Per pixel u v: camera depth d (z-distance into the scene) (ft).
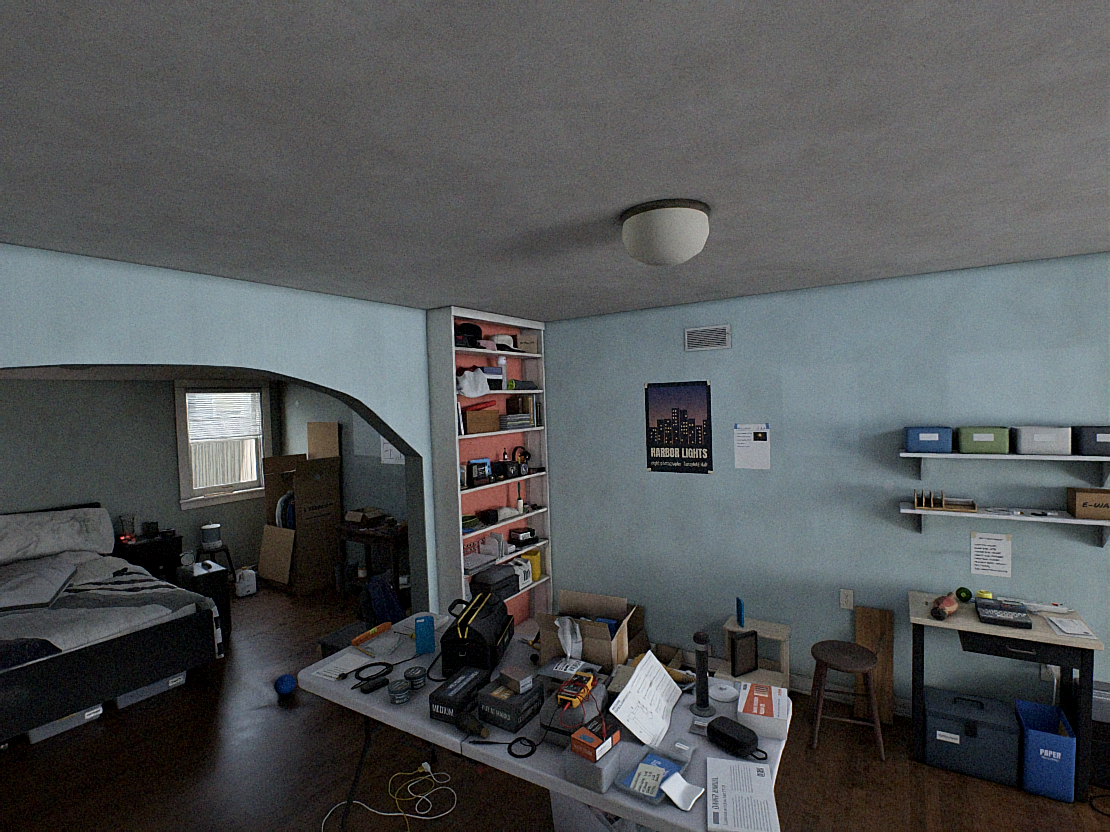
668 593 11.877
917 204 5.587
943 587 9.070
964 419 8.822
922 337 9.102
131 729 9.732
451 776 8.369
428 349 11.031
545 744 5.436
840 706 9.827
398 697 6.214
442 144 3.987
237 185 4.537
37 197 4.523
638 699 5.676
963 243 7.159
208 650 11.378
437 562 11.149
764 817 4.302
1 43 2.603
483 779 8.281
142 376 16.289
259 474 19.699
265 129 3.642
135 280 6.728
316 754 8.978
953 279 8.821
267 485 17.652
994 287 8.521
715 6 2.627
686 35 2.844
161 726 9.830
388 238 6.203
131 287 6.690
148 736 9.515
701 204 5.375
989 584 8.710
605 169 4.538
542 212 5.540
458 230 6.019
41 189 4.368
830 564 10.048
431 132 3.800
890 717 9.192
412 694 6.472
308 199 4.928
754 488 10.769
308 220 5.485
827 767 8.212
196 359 7.341
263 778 8.385
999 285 8.484
